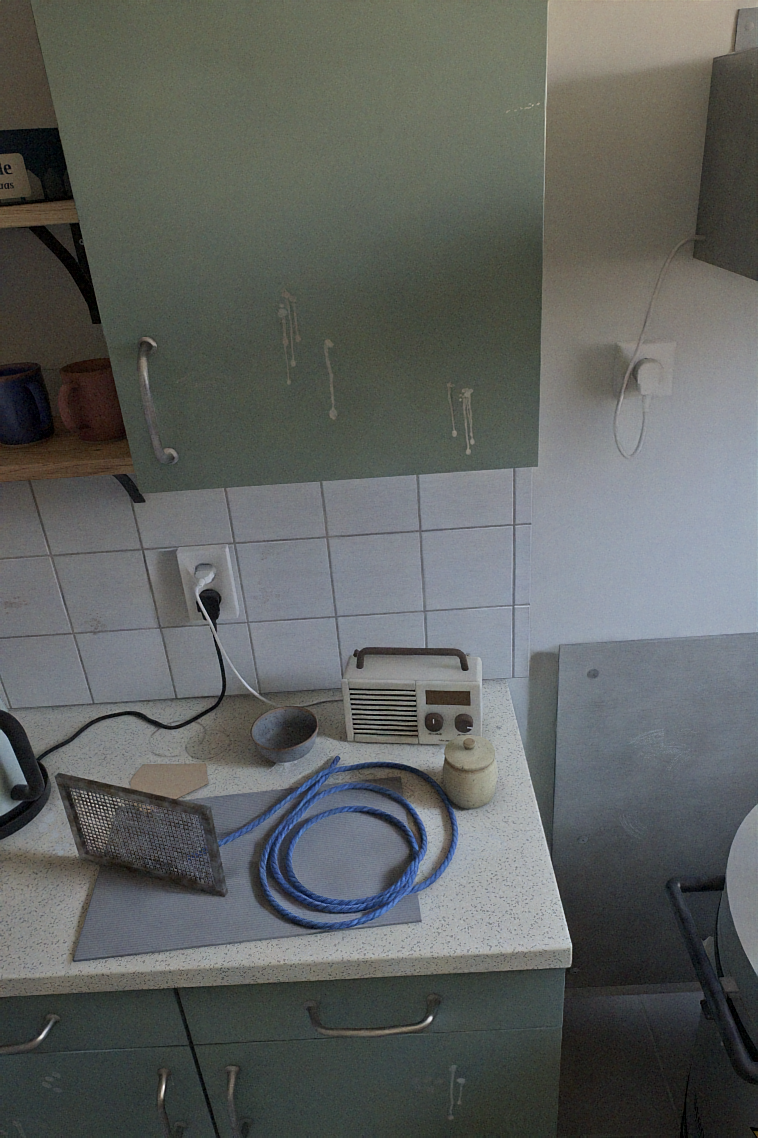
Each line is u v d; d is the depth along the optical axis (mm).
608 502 1306
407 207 825
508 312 874
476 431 935
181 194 818
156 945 1010
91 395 1051
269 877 1092
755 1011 996
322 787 1239
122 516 1305
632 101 1047
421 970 989
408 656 1323
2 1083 1123
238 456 947
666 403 1231
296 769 1285
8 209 897
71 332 1176
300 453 946
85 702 1475
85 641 1415
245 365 898
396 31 756
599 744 1494
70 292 1150
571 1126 1620
